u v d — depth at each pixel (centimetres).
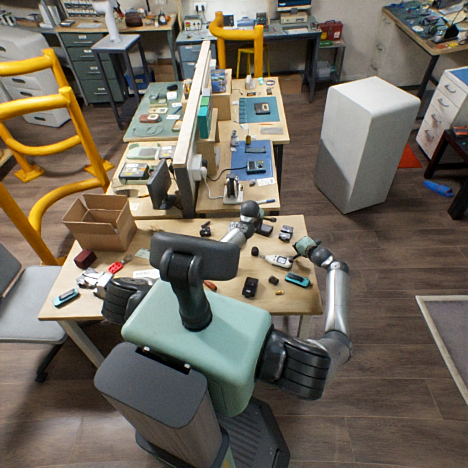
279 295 133.0
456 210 256.2
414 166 312.1
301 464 155.8
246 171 189.3
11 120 432.3
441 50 295.4
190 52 379.7
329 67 430.0
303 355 66.2
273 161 194.8
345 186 257.6
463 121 273.8
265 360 68.0
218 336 67.7
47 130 409.6
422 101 355.0
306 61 440.0
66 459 163.9
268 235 156.1
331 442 161.2
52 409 179.8
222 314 71.2
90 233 147.9
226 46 435.5
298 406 172.9
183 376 58.0
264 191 175.3
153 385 57.2
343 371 184.1
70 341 207.0
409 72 410.7
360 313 208.5
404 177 303.0
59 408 179.9
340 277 110.6
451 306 208.7
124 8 409.7
